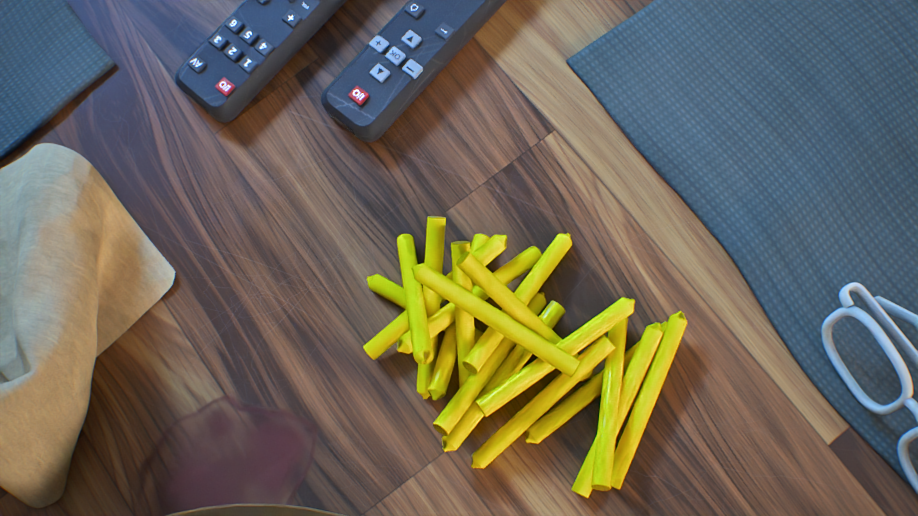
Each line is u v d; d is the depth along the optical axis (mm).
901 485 470
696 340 502
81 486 515
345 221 541
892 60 531
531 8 566
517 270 508
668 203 524
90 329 497
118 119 575
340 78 546
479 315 474
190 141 565
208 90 553
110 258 547
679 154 527
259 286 536
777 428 484
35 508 514
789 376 491
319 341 523
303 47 575
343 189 546
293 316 529
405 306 516
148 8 595
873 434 475
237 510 453
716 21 548
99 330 535
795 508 473
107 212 543
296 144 557
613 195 528
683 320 488
